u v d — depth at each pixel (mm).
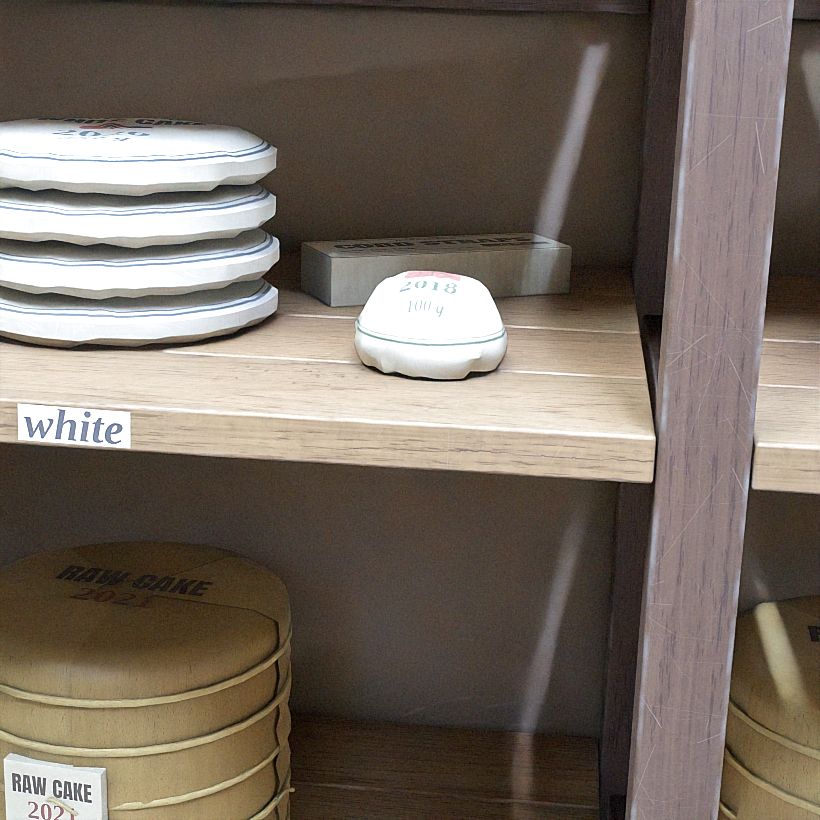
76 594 933
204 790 884
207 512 1143
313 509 1133
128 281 760
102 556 996
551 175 1048
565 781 1082
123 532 1155
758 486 654
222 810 899
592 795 1064
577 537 1115
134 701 851
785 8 600
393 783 1072
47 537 1164
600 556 1117
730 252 628
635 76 1024
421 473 1115
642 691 685
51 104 1074
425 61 1037
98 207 756
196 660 862
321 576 1146
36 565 976
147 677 851
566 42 1023
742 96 611
